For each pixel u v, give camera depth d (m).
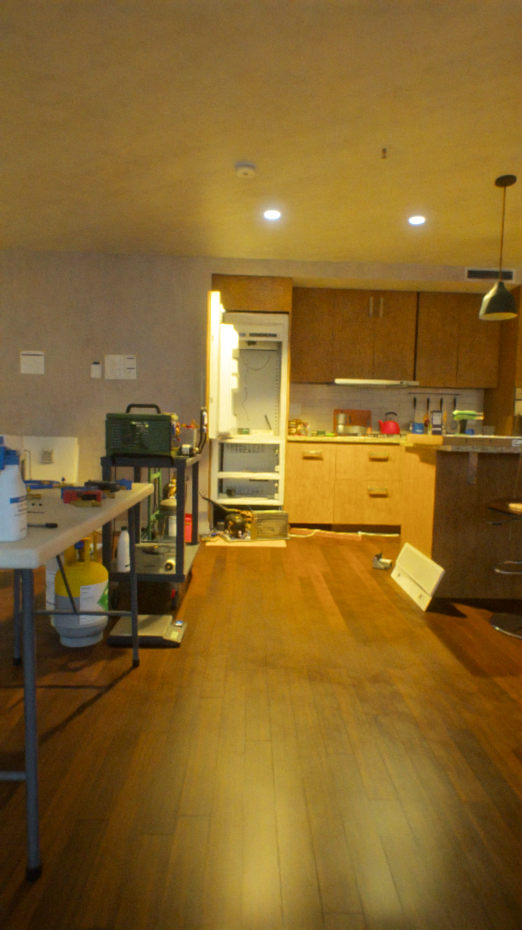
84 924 1.016
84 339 4.667
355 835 1.258
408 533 3.517
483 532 3.073
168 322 4.675
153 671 2.072
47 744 1.583
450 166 2.960
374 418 5.451
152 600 2.913
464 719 1.781
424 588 2.945
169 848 1.205
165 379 4.712
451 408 5.464
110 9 1.901
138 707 1.804
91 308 4.648
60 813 1.304
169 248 4.451
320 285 4.968
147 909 1.051
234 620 2.643
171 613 2.719
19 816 1.291
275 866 1.163
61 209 3.695
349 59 2.127
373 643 2.401
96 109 2.509
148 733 1.654
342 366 5.111
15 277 4.611
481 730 1.718
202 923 1.025
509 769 1.521
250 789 1.409
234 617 2.685
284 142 2.757
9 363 4.666
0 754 1.529
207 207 3.599
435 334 5.112
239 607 2.836
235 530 4.487
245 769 1.491
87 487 1.666
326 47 2.063
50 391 4.694
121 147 2.848
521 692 1.978
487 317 3.252
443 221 3.733
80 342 4.668
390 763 1.535
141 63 2.182
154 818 1.296
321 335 5.083
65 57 2.157
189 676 2.038
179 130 2.670
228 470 5.390
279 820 1.300
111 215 3.779
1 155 2.965
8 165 3.079
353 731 1.694
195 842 1.224
